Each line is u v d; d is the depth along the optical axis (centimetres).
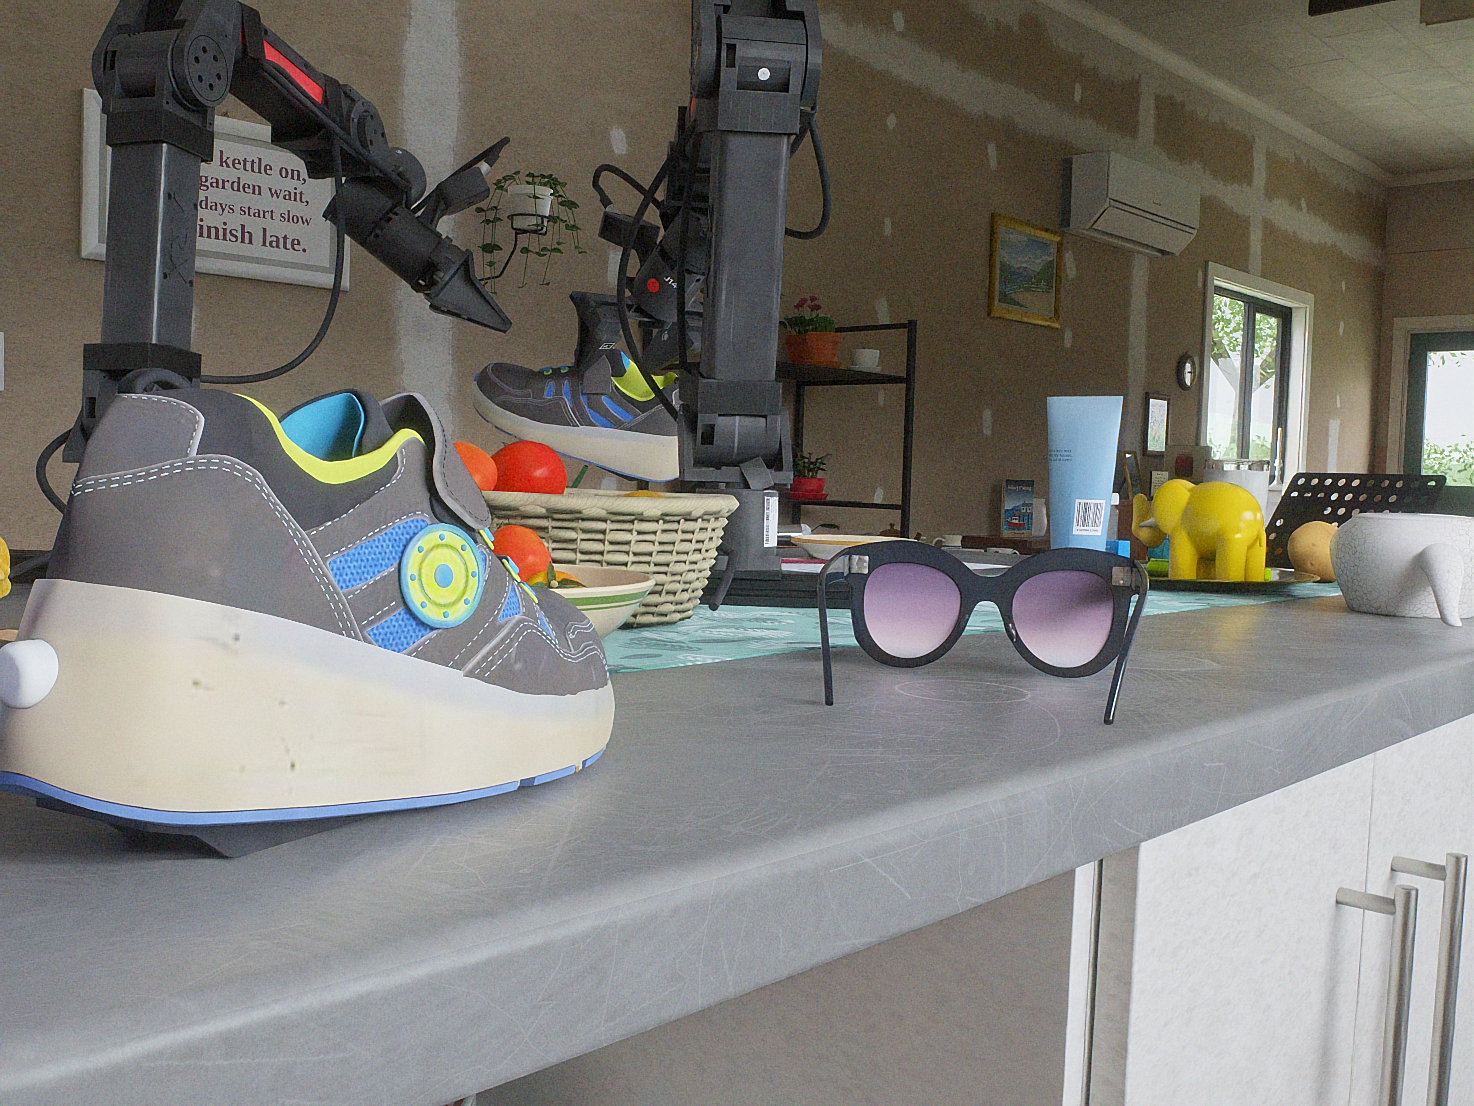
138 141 99.9
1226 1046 64.8
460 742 37.6
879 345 454.5
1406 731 72.8
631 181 126.3
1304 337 720.7
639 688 60.6
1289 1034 70.9
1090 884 57.8
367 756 34.7
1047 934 57.8
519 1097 84.3
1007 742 50.7
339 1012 26.2
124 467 30.8
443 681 37.2
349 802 34.4
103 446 30.8
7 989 24.3
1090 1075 59.1
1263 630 92.9
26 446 262.0
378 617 35.4
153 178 100.0
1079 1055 58.2
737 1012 70.9
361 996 26.6
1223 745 55.4
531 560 63.6
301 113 117.3
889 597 69.8
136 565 30.4
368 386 316.1
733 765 45.3
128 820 30.7
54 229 262.9
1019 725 54.3
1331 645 85.1
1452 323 777.7
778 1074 68.9
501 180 306.3
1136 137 573.5
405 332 322.3
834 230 433.8
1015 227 507.5
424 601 36.4
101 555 30.3
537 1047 29.9
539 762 40.4
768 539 98.8
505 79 338.1
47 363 263.8
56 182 262.5
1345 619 102.5
